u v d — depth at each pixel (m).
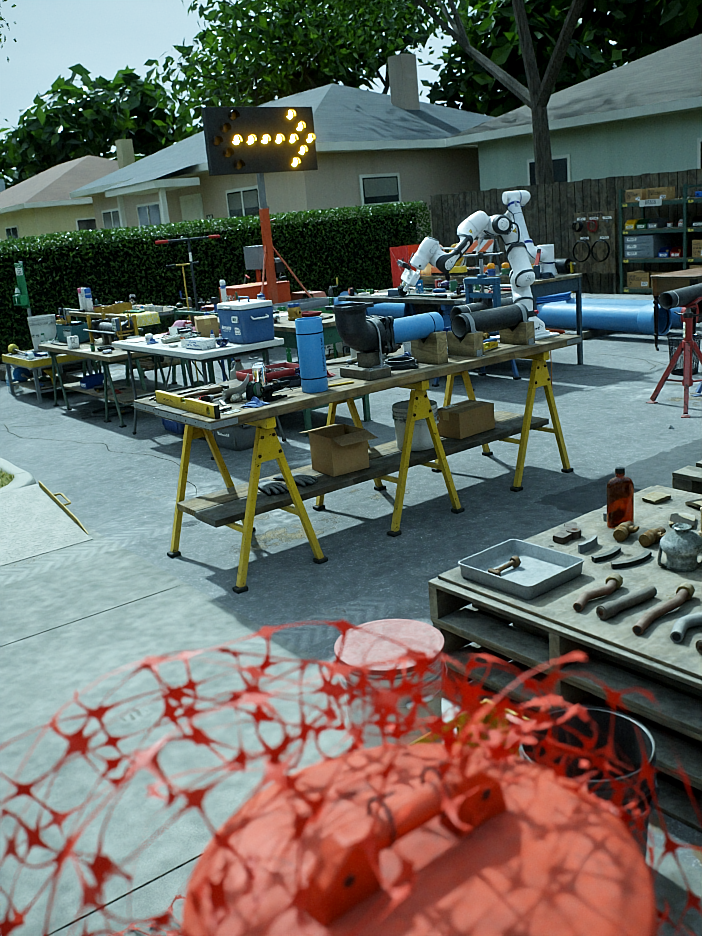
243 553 3.917
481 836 0.898
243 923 0.821
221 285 7.893
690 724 2.151
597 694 2.373
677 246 11.677
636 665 2.480
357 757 1.068
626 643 2.297
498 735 0.945
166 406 4.039
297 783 1.027
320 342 4.001
